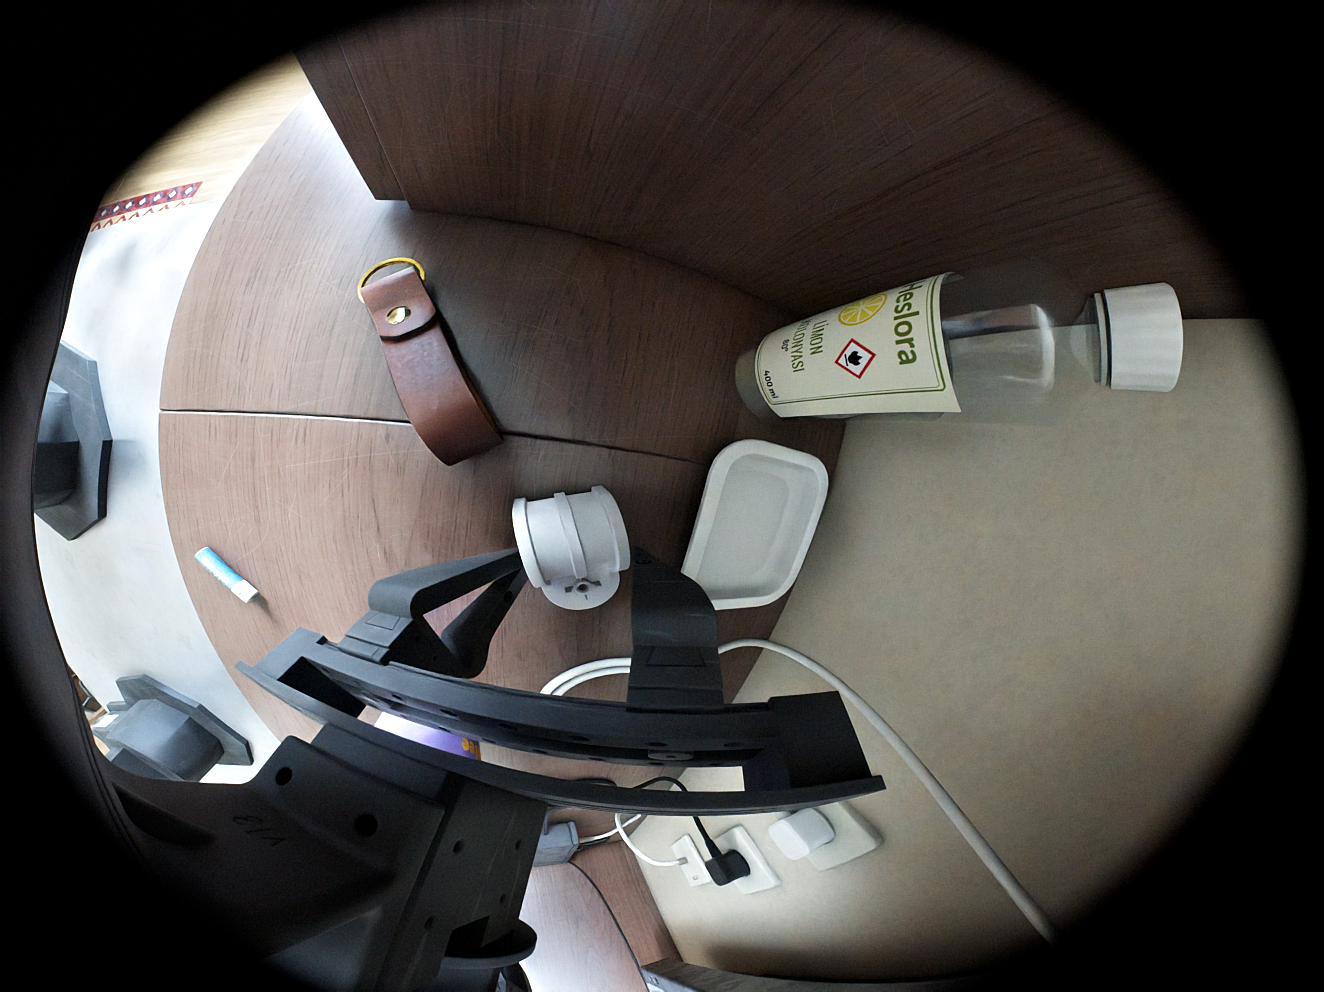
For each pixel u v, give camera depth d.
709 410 0.157
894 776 0.105
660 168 0.058
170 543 0.095
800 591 0.221
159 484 0.084
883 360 0.076
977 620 0.103
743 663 0.240
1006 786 0.053
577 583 0.154
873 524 0.172
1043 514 0.081
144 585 0.084
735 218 0.081
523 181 0.065
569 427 0.137
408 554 0.128
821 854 0.104
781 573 0.196
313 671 0.054
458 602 0.144
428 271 0.090
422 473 0.121
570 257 0.108
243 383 0.073
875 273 0.091
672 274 0.126
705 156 0.050
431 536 0.130
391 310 0.082
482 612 0.107
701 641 0.063
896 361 0.072
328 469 0.104
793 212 0.070
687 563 0.159
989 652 0.092
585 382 0.133
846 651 0.171
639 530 0.166
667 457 0.159
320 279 0.072
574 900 0.226
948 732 0.093
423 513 0.126
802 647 0.206
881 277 0.092
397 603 0.070
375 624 0.066
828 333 0.091
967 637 0.105
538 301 0.113
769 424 0.172
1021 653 0.078
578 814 0.275
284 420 0.088
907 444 0.152
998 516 0.102
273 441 0.089
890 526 0.161
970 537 0.115
